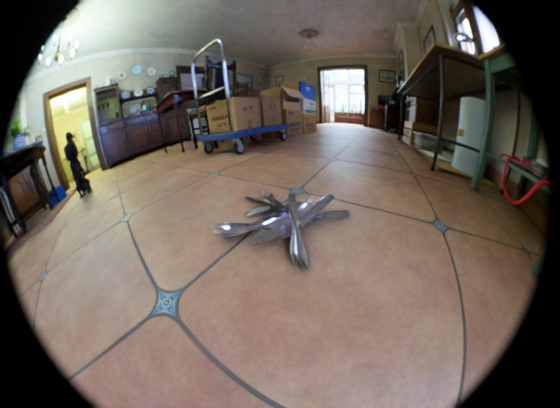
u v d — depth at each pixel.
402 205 0.374
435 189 0.441
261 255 0.277
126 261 0.245
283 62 4.891
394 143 1.465
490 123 0.223
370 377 0.081
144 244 0.300
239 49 3.403
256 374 0.106
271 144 1.358
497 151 0.360
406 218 0.321
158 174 0.876
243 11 1.639
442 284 0.149
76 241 0.272
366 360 0.102
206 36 2.301
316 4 1.440
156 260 0.259
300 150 1.053
